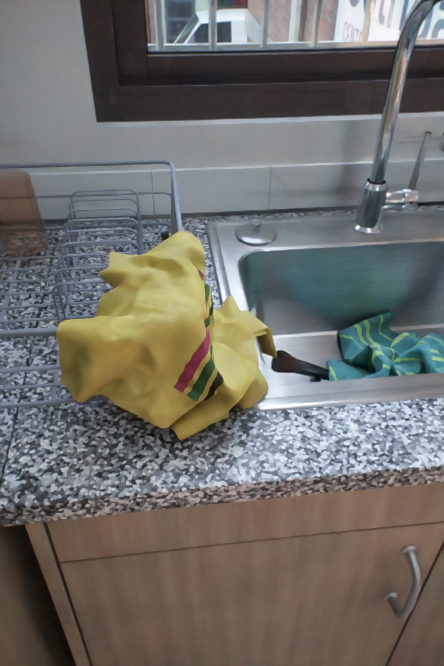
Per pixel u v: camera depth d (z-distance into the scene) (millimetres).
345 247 890
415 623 889
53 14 763
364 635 896
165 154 902
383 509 669
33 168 891
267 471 546
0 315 702
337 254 896
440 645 958
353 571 758
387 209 901
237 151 913
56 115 844
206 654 868
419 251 912
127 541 645
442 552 753
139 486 531
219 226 928
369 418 602
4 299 763
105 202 932
